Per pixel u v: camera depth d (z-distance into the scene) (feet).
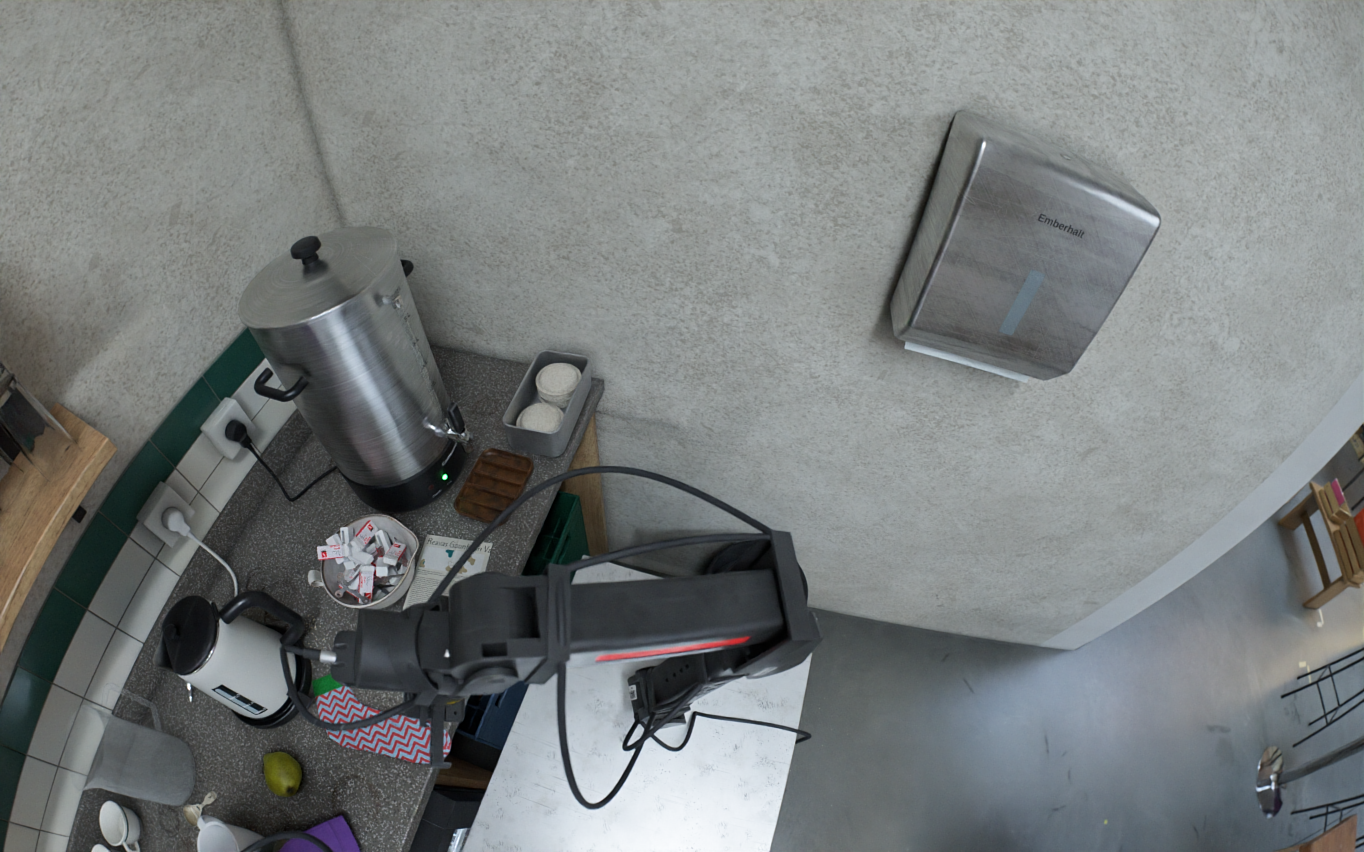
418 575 2.629
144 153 1.462
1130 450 2.666
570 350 3.507
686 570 5.684
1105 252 1.541
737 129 2.092
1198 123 1.176
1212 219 1.438
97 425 1.604
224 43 1.604
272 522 2.769
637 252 2.767
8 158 0.741
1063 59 1.330
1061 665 4.972
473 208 2.778
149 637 1.957
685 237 2.617
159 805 1.534
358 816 1.792
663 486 4.491
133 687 1.785
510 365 3.690
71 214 1.186
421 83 2.190
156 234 1.710
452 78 2.149
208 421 2.317
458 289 3.320
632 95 2.078
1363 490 6.484
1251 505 2.485
